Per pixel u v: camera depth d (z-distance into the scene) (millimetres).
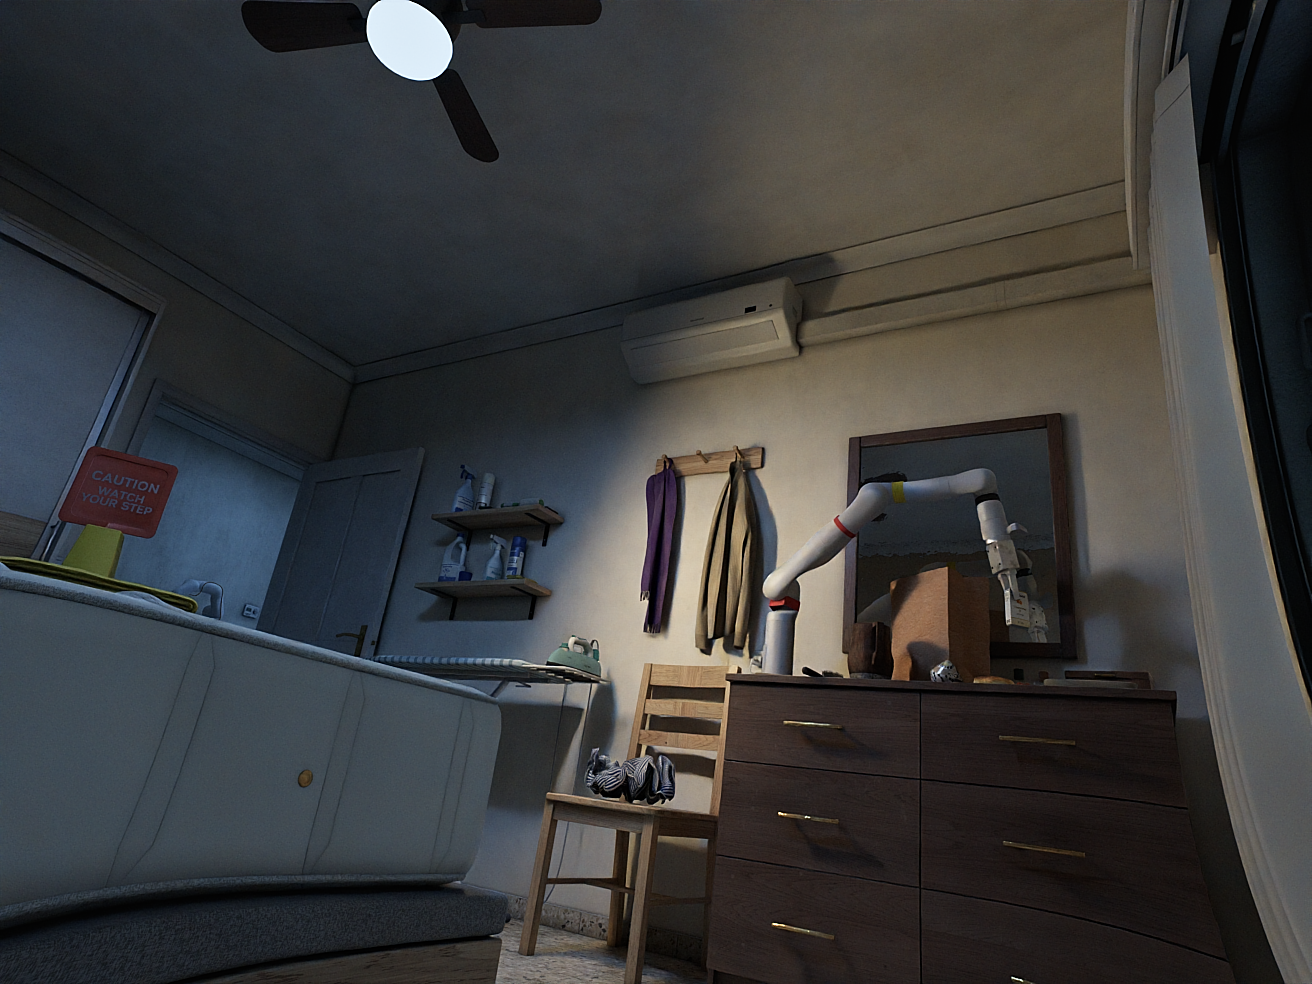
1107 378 2659
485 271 3800
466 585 3527
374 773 813
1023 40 2385
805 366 3291
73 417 3094
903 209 3084
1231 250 1674
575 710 3216
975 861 1934
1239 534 1204
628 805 2352
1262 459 1501
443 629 3760
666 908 2725
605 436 3710
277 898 729
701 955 2596
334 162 3235
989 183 2908
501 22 2173
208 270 4093
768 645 2506
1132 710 1891
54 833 583
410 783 851
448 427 4320
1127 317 2702
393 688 850
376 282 4005
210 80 2927
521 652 3470
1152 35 1531
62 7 2795
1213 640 1310
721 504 3161
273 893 751
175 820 645
